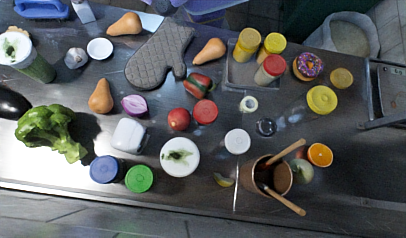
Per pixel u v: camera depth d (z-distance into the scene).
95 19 0.731
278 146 0.691
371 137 0.739
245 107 0.693
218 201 0.623
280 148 0.689
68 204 0.424
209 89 0.663
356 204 0.668
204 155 0.655
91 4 0.752
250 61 0.761
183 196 0.616
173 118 0.602
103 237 0.260
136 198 0.559
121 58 0.710
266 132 0.666
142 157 0.632
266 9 1.961
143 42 0.735
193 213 0.524
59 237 0.238
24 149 0.601
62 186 0.576
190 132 0.669
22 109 0.602
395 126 0.753
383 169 0.711
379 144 0.735
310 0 1.420
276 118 0.717
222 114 0.698
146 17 0.764
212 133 0.677
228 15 1.892
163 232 0.323
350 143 0.723
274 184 0.608
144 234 0.298
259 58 0.730
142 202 0.517
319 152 0.662
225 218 0.541
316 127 0.725
